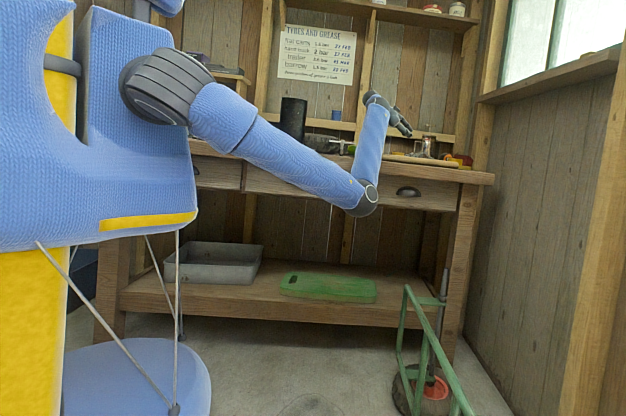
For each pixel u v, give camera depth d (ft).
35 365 2.106
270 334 4.822
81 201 1.983
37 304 2.067
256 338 4.687
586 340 2.621
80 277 4.927
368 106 3.988
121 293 4.062
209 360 4.128
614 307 2.613
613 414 2.561
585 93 3.193
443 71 6.136
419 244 5.981
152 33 2.357
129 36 2.265
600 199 2.602
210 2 5.686
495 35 4.966
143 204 2.290
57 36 2.008
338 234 6.267
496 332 4.354
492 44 4.975
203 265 4.424
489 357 4.452
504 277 4.296
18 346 2.033
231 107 2.249
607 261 2.570
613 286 2.595
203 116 2.163
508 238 4.303
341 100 6.033
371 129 3.664
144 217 2.304
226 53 5.788
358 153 3.500
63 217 1.928
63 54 2.057
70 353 3.201
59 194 1.899
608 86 2.925
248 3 5.739
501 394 4.085
